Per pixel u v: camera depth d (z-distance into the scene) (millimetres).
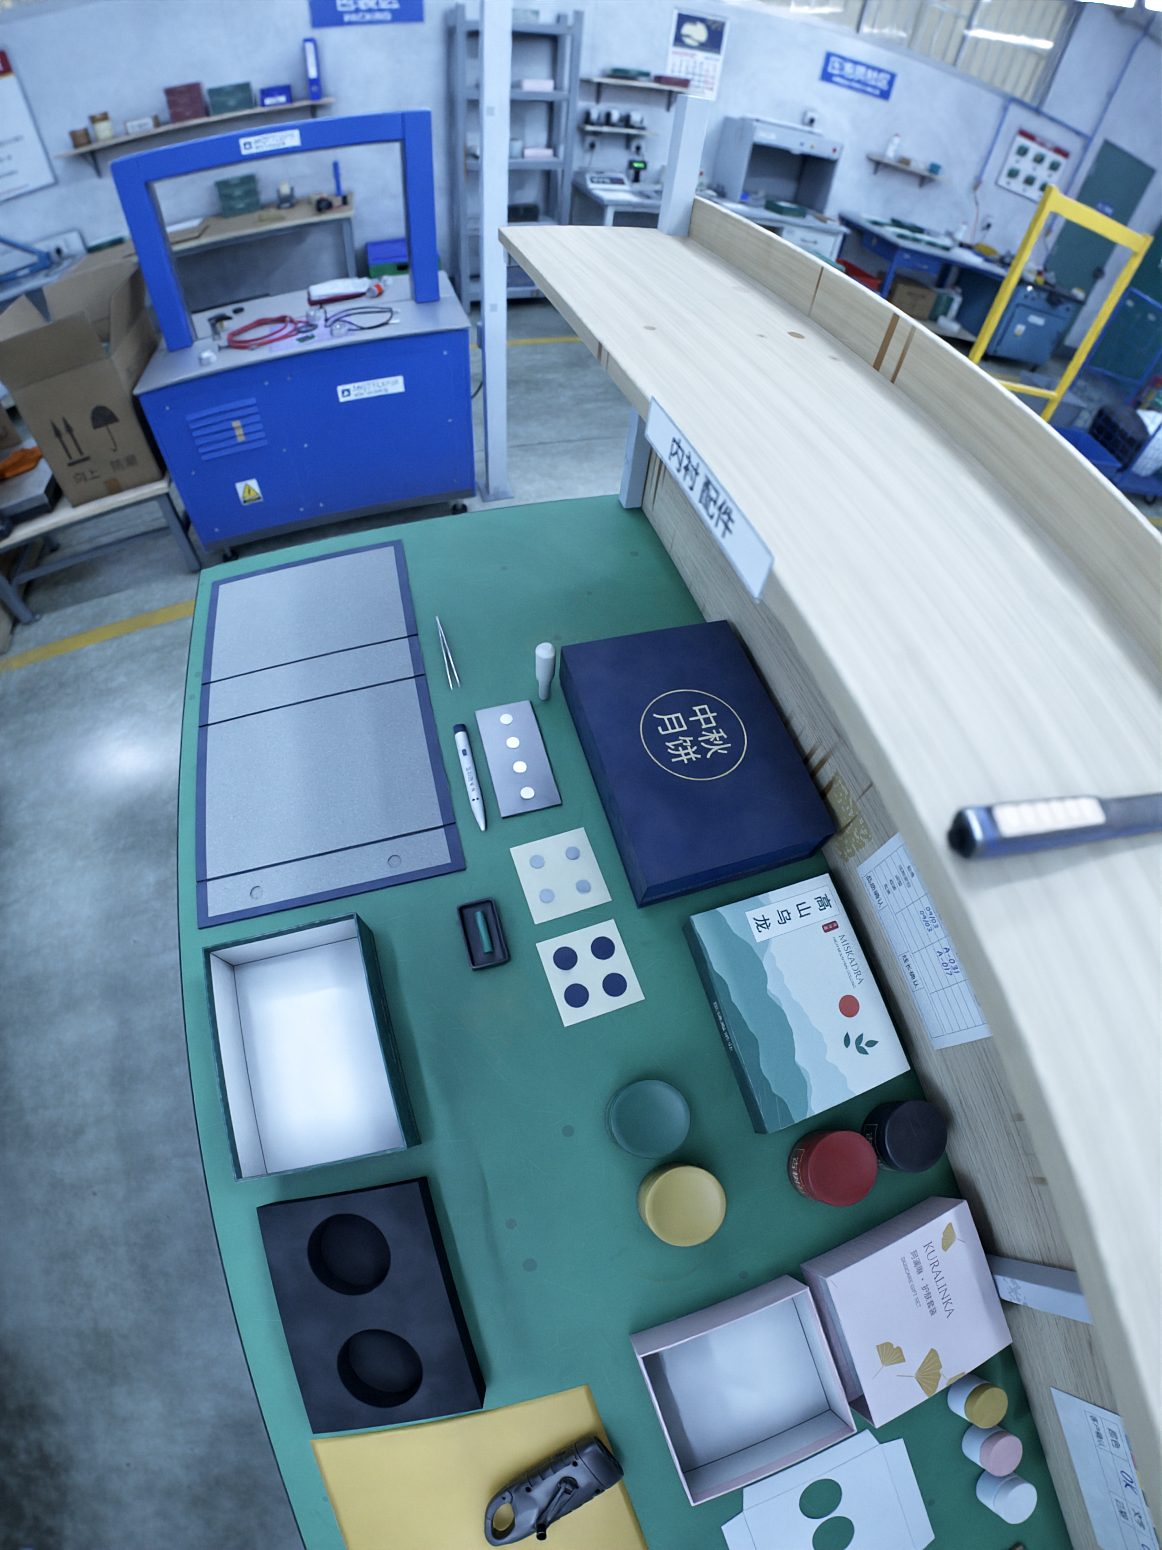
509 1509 352
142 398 1335
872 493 313
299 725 724
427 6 1772
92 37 1371
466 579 868
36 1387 768
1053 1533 320
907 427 367
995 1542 323
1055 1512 332
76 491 1511
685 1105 510
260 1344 405
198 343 1455
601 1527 347
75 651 1753
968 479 341
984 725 235
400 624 814
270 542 2051
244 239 2168
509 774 714
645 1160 531
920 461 343
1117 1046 171
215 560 1993
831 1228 503
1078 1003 179
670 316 423
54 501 1541
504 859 668
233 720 720
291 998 570
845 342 439
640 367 364
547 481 2317
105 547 1795
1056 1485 344
